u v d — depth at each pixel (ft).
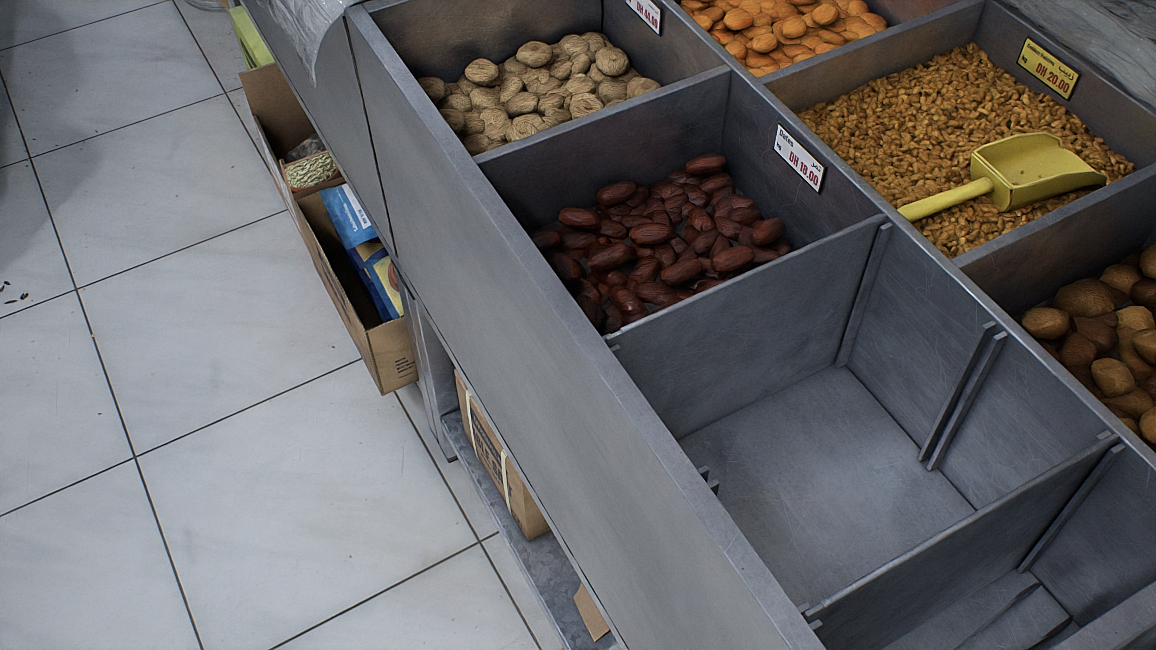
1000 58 3.628
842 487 3.124
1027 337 2.613
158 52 8.178
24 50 8.210
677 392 3.001
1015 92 3.507
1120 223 3.143
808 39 3.958
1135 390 2.957
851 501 3.093
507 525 4.945
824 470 3.162
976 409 2.880
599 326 3.095
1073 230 2.993
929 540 2.232
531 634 5.104
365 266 5.405
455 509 5.552
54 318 6.432
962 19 3.588
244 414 5.958
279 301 6.506
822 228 3.226
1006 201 3.093
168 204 7.074
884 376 3.238
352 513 5.542
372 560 5.366
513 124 3.578
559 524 3.664
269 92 5.982
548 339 2.835
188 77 7.971
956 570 2.557
